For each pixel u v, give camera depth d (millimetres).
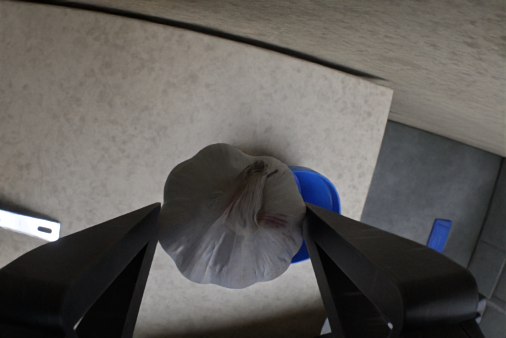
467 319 71
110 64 234
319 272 125
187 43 245
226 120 264
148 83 244
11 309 65
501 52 115
